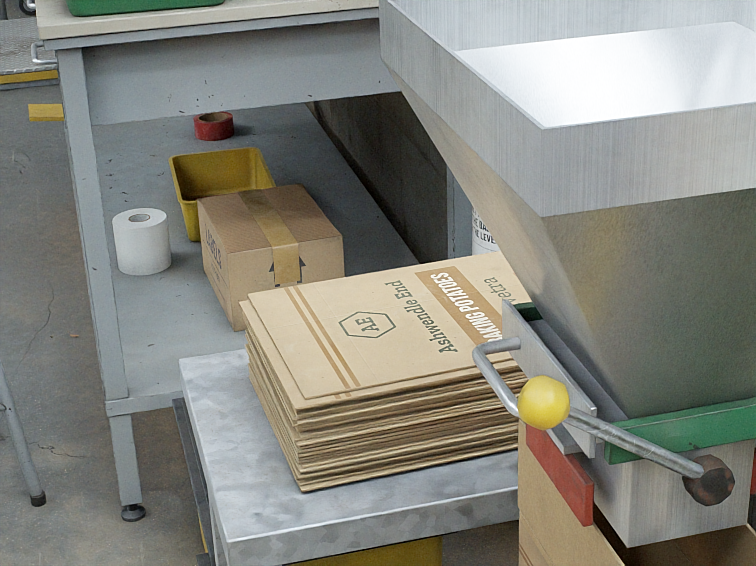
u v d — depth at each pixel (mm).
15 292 3227
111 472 2486
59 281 3276
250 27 2023
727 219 758
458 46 1024
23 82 4818
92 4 1962
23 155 4147
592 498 948
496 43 1031
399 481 1324
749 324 842
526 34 1034
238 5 2007
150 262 2682
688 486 899
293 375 1314
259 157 3016
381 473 1326
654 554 1148
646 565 1169
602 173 715
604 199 722
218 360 1569
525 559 1154
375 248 2770
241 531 1257
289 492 1313
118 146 3425
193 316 2510
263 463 1363
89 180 2067
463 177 971
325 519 1270
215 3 2003
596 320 798
